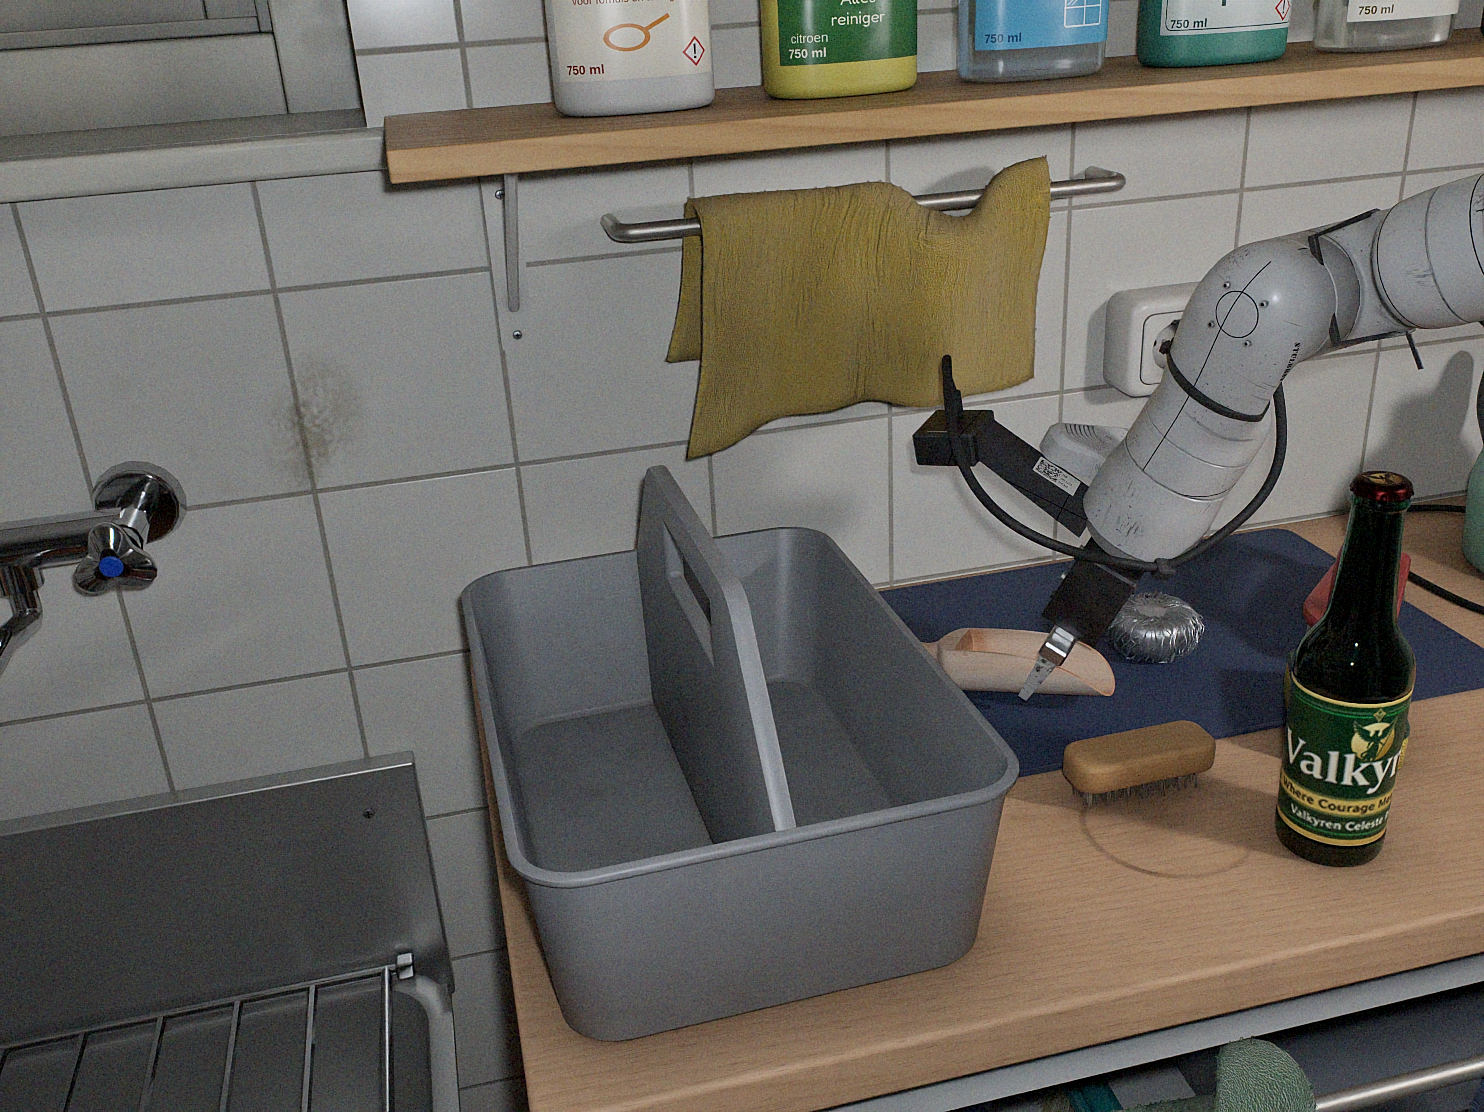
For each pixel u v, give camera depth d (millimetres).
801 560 972
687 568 959
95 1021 1103
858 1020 685
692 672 793
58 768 1034
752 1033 680
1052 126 1024
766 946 671
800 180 994
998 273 979
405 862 1115
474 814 1138
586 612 950
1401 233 659
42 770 1031
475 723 1105
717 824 791
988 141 1017
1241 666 983
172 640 1016
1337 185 1102
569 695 965
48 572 974
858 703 899
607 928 637
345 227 930
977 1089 753
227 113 1020
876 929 686
